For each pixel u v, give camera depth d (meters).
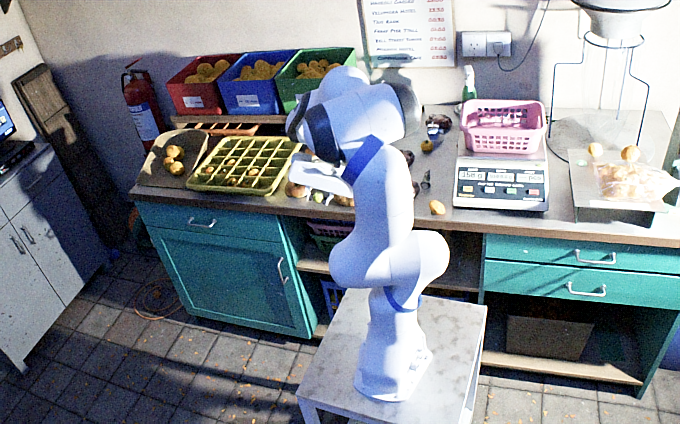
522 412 1.613
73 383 2.158
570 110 1.674
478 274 1.554
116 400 2.040
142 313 2.458
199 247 1.914
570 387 1.636
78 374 2.198
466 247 1.665
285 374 1.995
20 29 2.465
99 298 2.615
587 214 1.245
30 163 2.238
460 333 1.217
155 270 2.715
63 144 2.651
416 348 1.135
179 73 2.083
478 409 1.670
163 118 2.461
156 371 2.137
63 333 2.443
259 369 2.043
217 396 1.970
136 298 2.553
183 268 2.051
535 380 1.699
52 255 2.386
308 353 2.059
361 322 1.323
